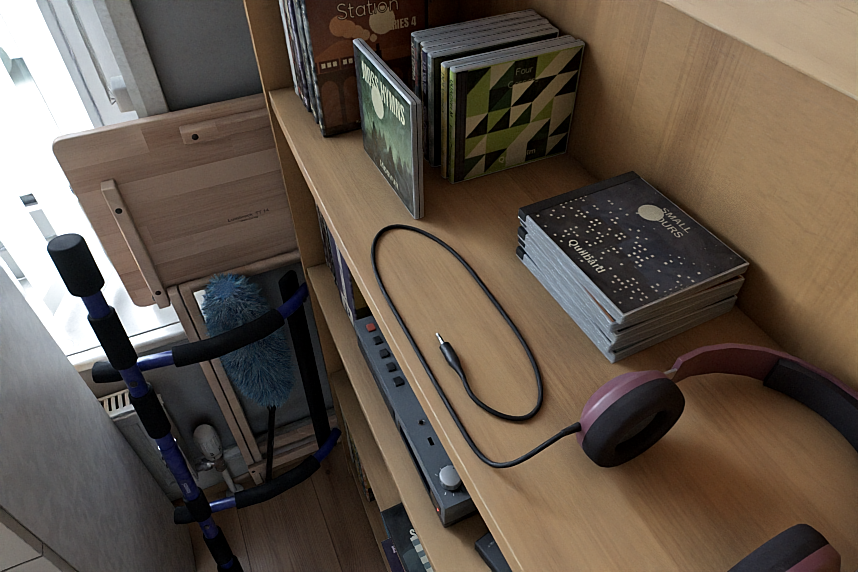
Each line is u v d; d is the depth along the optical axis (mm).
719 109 468
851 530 380
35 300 1175
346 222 595
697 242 492
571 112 639
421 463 701
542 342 487
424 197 622
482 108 587
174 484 1331
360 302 854
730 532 379
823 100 390
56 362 906
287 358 1183
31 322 858
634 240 494
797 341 467
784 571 295
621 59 552
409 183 575
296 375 1381
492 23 618
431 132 627
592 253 483
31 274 1058
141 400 937
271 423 1332
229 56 857
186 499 1125
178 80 850
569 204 528
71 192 1063
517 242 572
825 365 450
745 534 379
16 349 775
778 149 431
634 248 487
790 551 299
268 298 1191
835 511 388
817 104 394
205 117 869
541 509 391
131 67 799
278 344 1136
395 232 584
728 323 500
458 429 432
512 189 630
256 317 1032
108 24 759
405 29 655
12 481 650
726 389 454
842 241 407
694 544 374
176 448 1040
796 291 454
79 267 772
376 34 645
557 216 516
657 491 399
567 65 595
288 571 1368
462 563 674
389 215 602
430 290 529
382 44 655
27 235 1051
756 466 411
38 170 972
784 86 412
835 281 421
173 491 1345
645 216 515
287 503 1480
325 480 1521
